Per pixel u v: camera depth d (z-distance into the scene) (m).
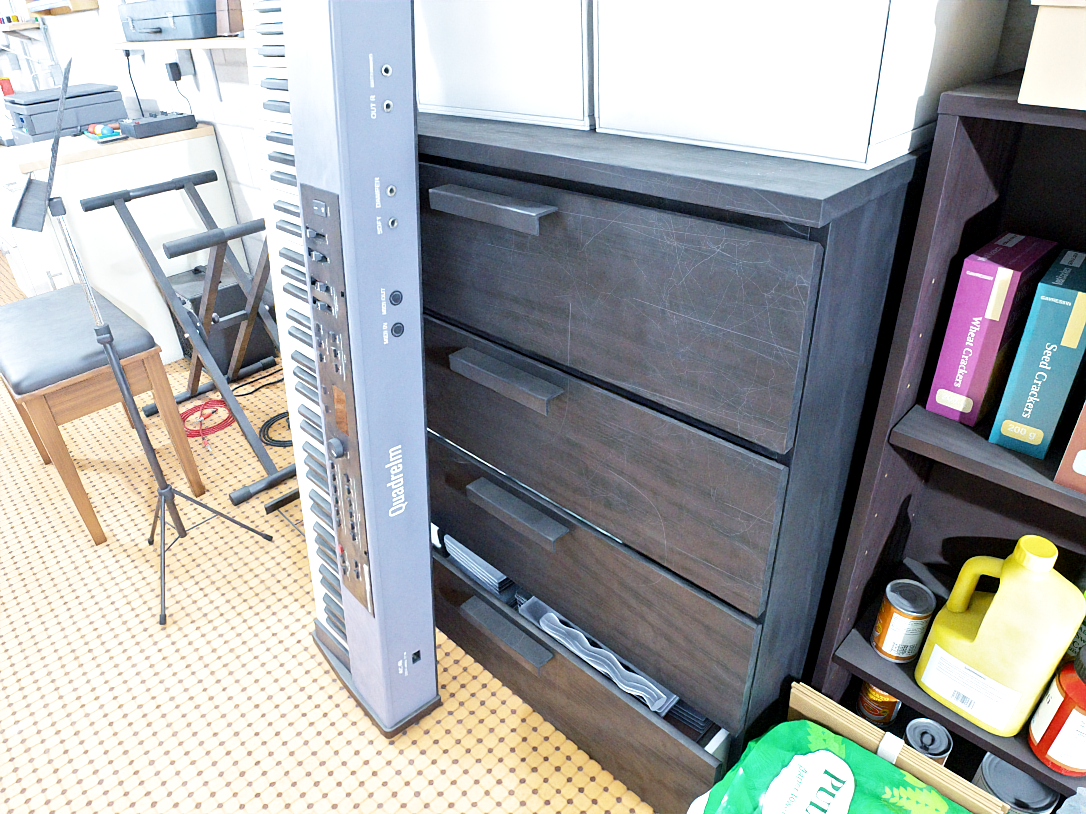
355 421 0.976
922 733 1.038
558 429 0.940
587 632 1.094
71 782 1.197
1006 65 0.808
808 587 0.920
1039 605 0.787
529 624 1.141
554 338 0.872
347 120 0.810
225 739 1.269
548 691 1.172
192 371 2.209
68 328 1.702
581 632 1.145
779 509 0.738
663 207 0.703
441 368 1.091
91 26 3.006
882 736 0.896
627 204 0.712
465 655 1.418
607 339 0.807
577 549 1.022
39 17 3.468
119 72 2.964
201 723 1.299
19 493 1.955
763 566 0.773
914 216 0.737
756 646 0.849
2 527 1.824
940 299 0.781
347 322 0.913
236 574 1.644
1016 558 0.809
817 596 0.971
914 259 0.706
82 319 1.747
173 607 1.559
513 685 1.263
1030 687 0.816
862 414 0.833
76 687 1.375
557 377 0.898
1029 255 0.742
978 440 0.778
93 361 1.587
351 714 1.309
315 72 0.808
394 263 0.924
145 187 2.054
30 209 1.146
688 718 1.076
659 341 0.752
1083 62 0.529
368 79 0.811
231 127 2.369
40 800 1.168
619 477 0.889
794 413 0.676
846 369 0.737
